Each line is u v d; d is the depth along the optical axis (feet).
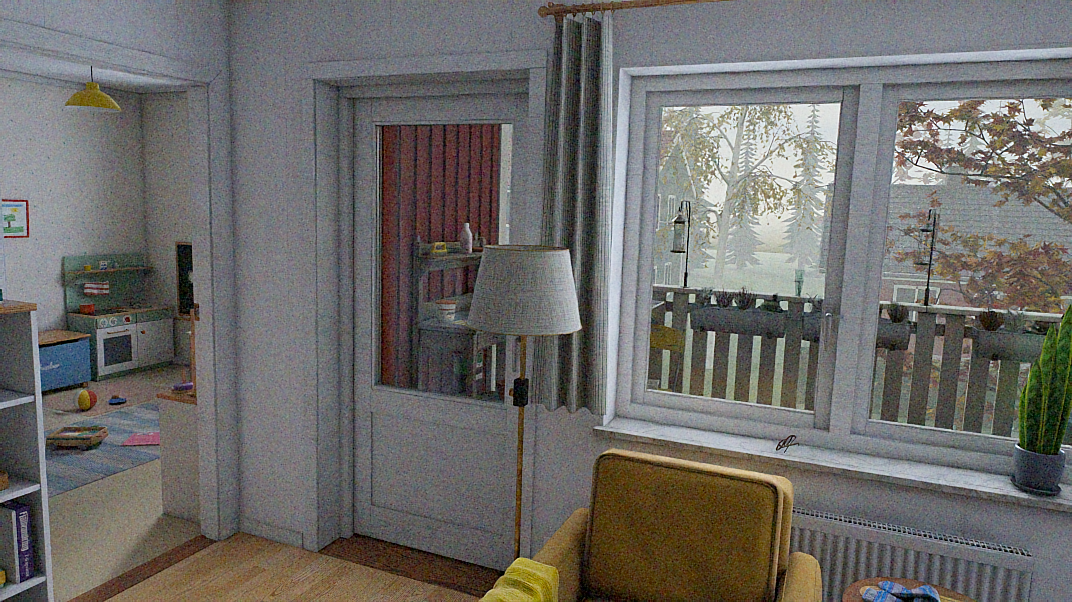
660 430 8.407
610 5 7.578
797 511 7.521
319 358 10.137
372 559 10.304
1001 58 6.841
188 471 11.245
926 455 7.598
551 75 7.996
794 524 7.452
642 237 8.665
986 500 6.986
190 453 11.183
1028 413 6.876
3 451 7.269
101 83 19.426
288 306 10.225
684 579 6.491
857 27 6.985
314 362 10.092
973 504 7.034
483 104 9.350
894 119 7.462
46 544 7.181
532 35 8.322
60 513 11.458
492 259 7.048
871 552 7.184
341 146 10.135
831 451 7.864
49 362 17.860
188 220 20.907
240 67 10.099
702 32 7.566
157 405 17.402
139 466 13.533
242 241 10.437
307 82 9.616
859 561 7.239
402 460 10.536
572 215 8.212
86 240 19.974
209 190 10.042
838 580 7.340
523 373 7.502
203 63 9.775
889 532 7.101
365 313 10.465
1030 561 6.636
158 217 21.381
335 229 10.231
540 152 8.395
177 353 21.687
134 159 21.128
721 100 8.128
